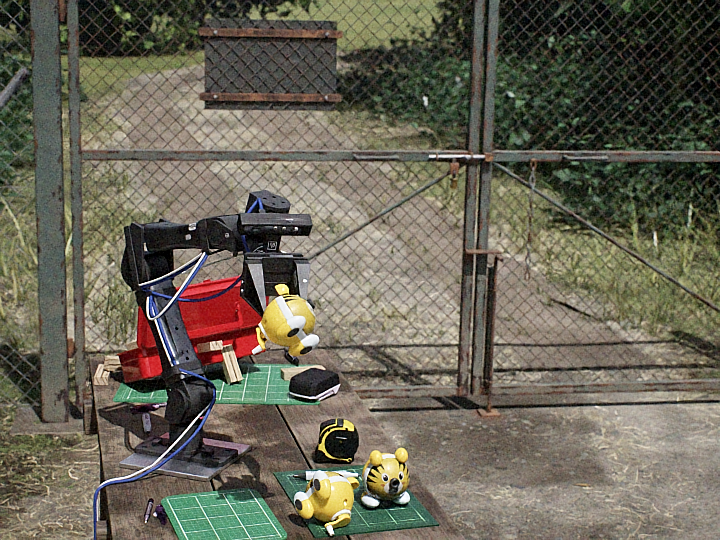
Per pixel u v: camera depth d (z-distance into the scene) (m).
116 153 4.960
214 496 2.356
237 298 2.975
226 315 2.976
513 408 5.471
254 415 2.803
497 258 5.198
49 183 4.946
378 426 2.753
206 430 2.704
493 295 5.275
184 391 2.472
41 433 5.036
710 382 5.538
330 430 2.520
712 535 4.256
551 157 5.221
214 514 2.278
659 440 5.130
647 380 5.526
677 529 4.296
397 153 5.123
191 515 2.271
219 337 3.007
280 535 2.199
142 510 2.295
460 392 5.377
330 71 5.052
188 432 2.500
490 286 5.298
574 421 5.327
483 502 4.478
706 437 5.178
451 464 4.821
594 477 4.729
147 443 2.563
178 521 2.245
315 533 2.210
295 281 2.221
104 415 2.781
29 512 4.306
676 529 4.296
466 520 4.325
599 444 5.069
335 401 2.909
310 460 2.551
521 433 5.171
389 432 5.145
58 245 5.001
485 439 5.093
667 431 5.236
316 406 2.872
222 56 4.979
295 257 2.236
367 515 2.289
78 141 4.929
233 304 2.975
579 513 4.405
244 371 3.105
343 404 2.890
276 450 2.600
